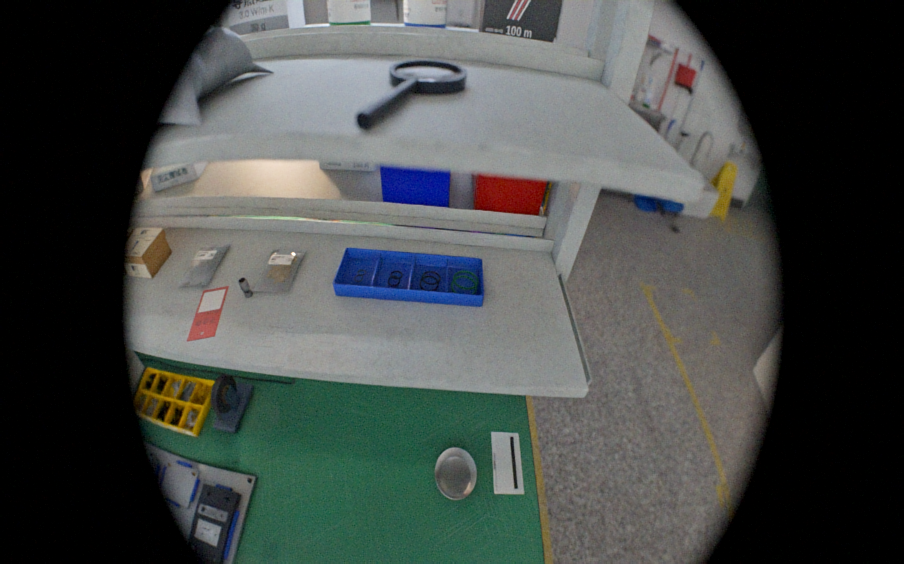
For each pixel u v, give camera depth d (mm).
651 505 1426
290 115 238
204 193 680
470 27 2776
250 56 292
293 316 467
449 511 704
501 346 461
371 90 288
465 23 2618
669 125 2903
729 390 1881
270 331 446
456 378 421
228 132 215
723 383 1917
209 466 689
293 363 416
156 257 497
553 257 605
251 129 218
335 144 218
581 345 499
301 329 453
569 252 577
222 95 282
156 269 500
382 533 662
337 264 548
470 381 420
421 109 258
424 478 747
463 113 258
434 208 644
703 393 1861
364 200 687
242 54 280
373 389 887
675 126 3218
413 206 642
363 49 401
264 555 601
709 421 1731
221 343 424
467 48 400
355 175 758
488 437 824
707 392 1867
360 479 732
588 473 1528
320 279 521
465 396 895
